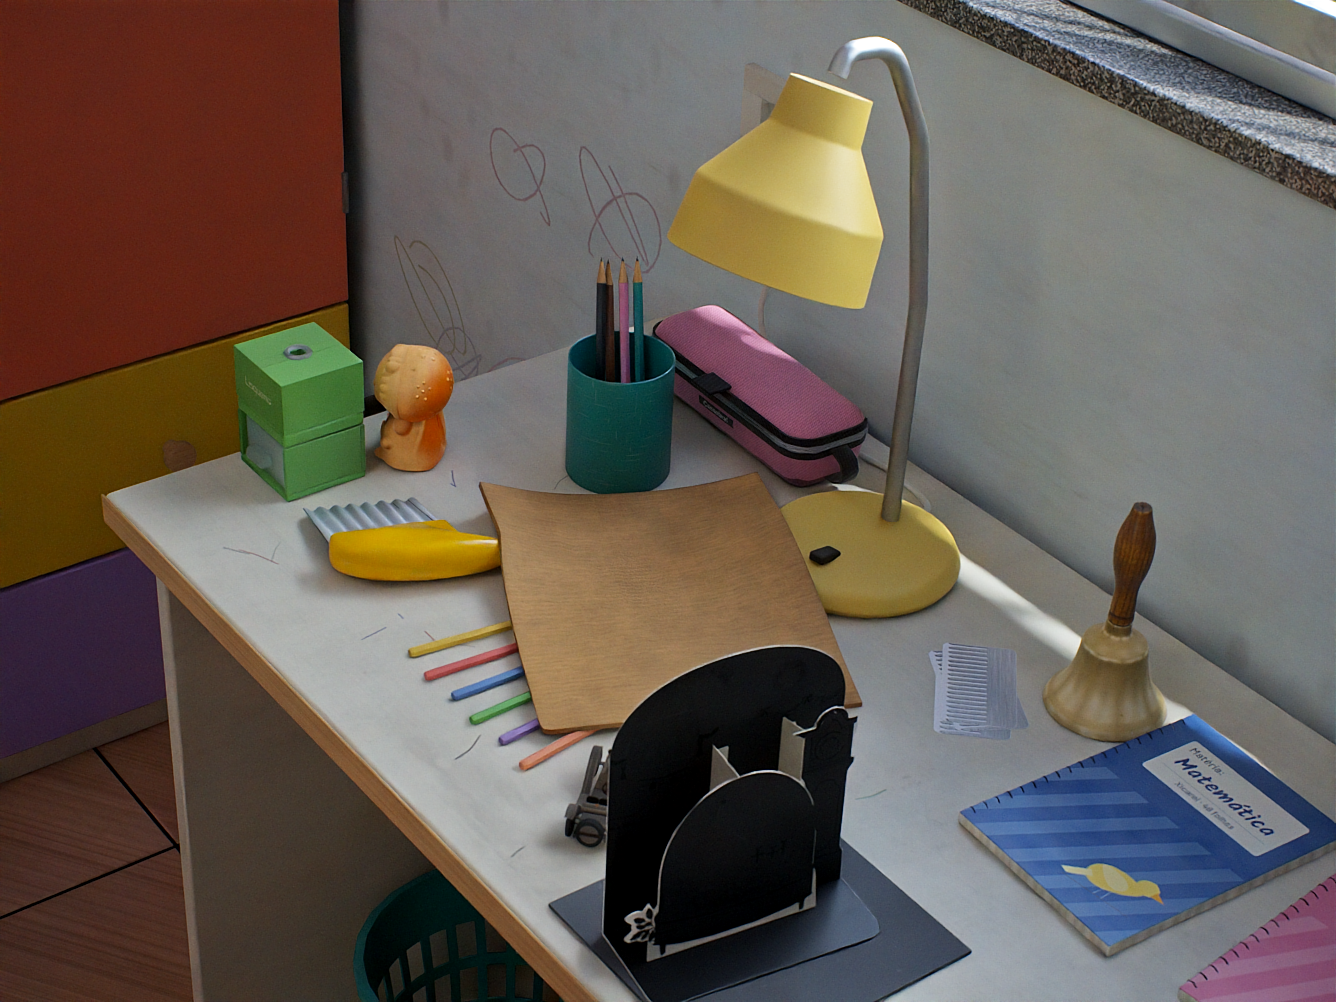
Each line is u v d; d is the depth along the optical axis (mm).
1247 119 1505
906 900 1420
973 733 1564
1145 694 1570
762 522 1725
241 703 1905
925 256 1614
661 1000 1339
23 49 2167
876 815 1490
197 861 1957
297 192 2425
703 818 1326
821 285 1436
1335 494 1533
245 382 1757
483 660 1603
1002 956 1388
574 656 1598
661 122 2020
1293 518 1569
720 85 1937
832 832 1406
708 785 1361
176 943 2402
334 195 2455
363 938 2020
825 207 1430
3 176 2214
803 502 1753
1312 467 1542
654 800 1347
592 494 1778
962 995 1360
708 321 1891
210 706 1887
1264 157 1481
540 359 1959
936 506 1796
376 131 2436
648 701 1305
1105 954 1392
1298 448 1547
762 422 1793
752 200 1426
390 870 2106
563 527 1731
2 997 2328
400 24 2331
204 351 2446
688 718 1326
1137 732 1563
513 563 1667
